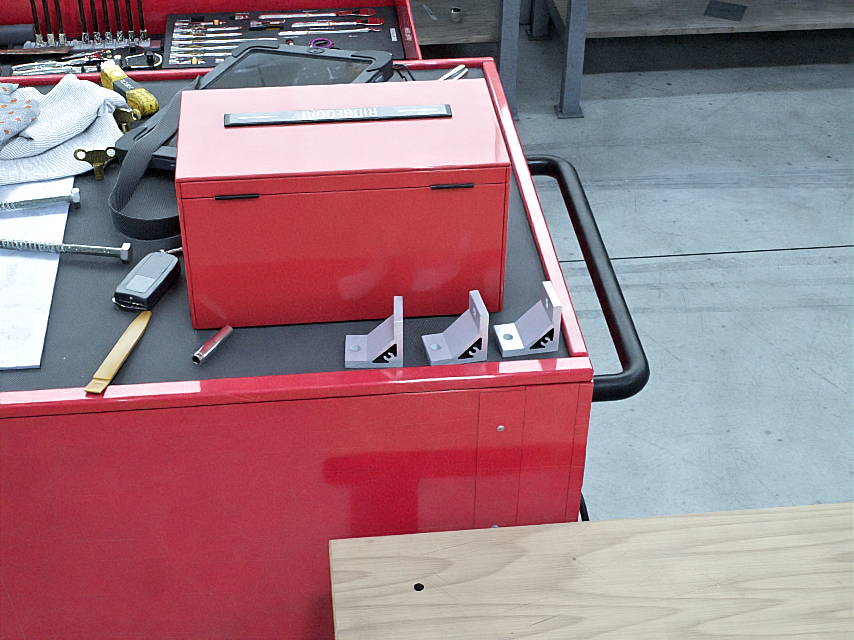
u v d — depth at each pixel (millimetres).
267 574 1265
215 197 1114
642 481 2505
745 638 1089
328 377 1140
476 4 3626
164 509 1199
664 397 2694
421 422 1168
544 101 3658
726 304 2941
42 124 1444
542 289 1182
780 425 2632
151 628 1294
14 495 1169
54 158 1416
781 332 2865
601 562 1152
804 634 1093
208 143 1147
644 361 1302
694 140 3500
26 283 1249
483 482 1220
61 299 1236
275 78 1511
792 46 3936
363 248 1164
